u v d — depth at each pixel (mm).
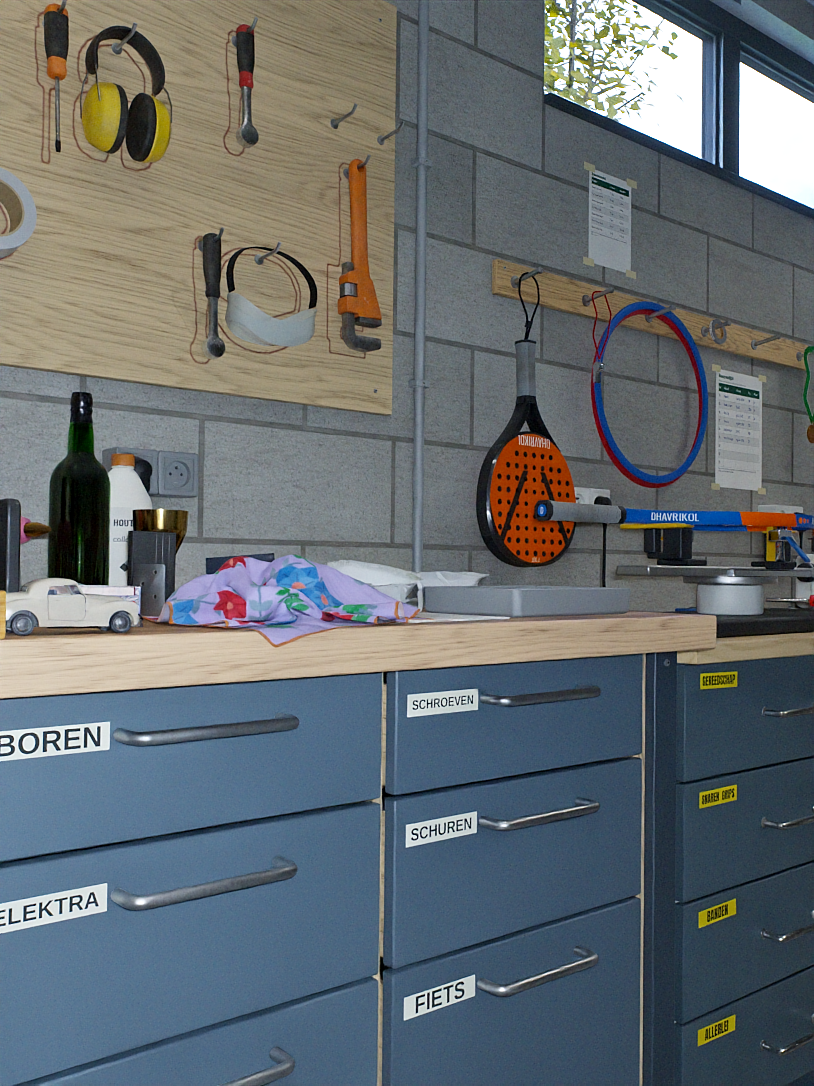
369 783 1097
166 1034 947
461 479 2066
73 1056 891
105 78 1575
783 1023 1743
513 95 2167
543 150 2225
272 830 1020
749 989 1679
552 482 2126
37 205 1508
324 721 1061
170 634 897
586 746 1320
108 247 1576
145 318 1614
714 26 2751
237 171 1721
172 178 1645
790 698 1763
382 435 1939
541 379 2216
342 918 1074
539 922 1262
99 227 1567
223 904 985
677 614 1424
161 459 1596
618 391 2381
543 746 1269
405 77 1980
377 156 1910
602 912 1337
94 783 904
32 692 818
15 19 1489
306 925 1045
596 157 2336
